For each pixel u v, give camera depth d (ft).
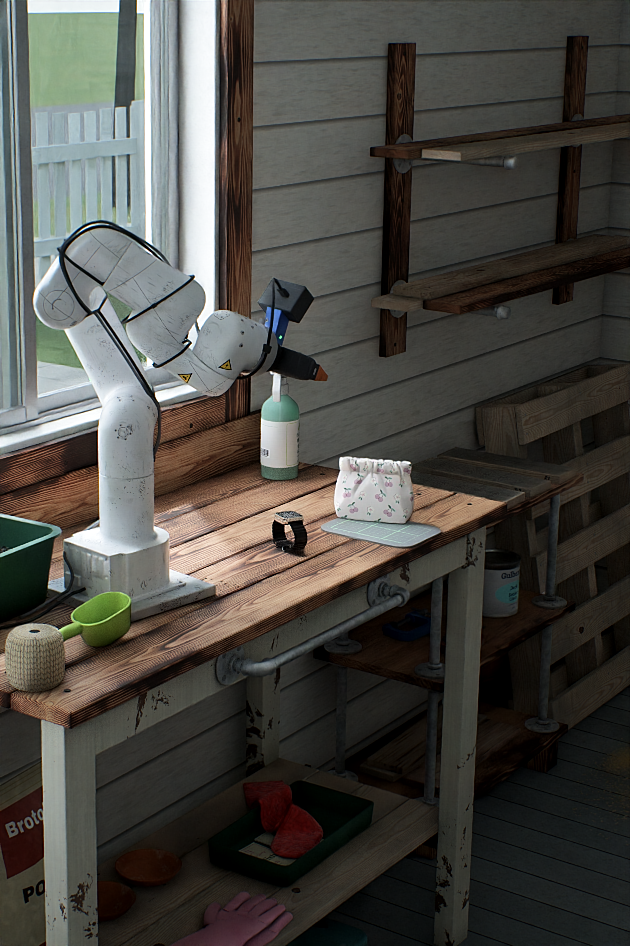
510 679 14.759
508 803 12.816
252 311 10.895
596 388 14.338
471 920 11.219
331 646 12.099
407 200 12.068
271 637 8.617
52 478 9.495
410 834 10.569
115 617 7.869
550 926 11.167
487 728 13.155
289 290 8.460
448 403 13.167
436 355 12.895
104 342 8.583
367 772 12.475
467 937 11.020
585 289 14.805
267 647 8.602
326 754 12.543
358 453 12.218
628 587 14.822
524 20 13.148
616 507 15.088
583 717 14.135
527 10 13.160
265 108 10.656
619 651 15.372
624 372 14.767
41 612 8.368
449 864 10.733
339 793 10.768
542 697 13.248
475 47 12.615
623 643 15.333
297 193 11.084
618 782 13.187
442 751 10.581
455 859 10.702
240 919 9.478
